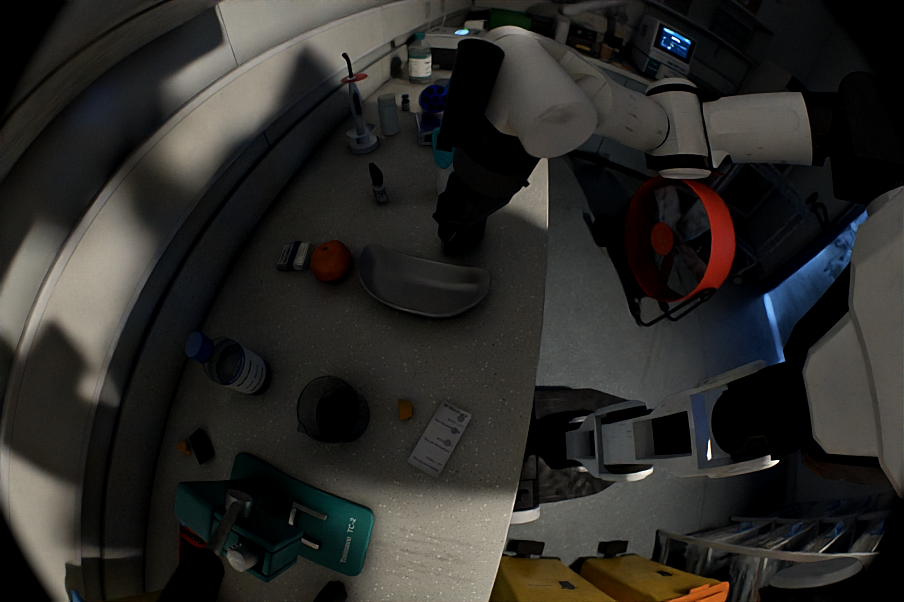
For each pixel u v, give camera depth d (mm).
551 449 991
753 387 267
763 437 224
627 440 521
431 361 393
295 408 353
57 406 102
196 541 216
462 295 437
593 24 1334
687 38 933
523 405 369
